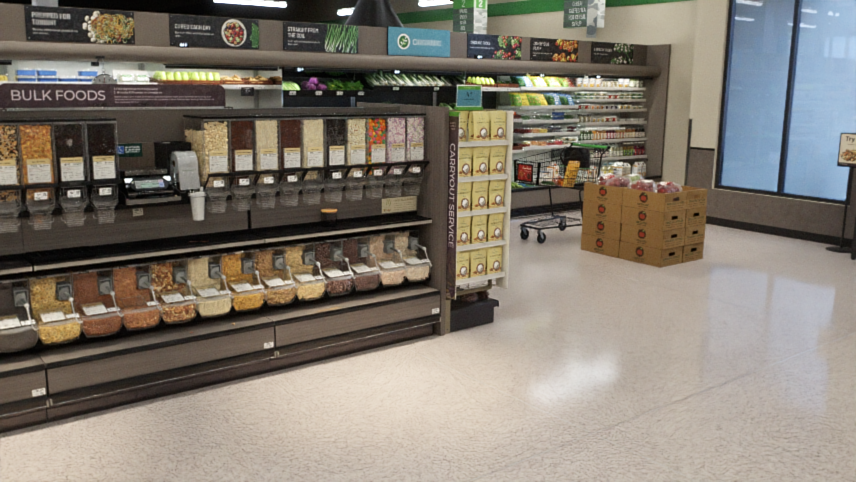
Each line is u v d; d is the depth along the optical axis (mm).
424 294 5219
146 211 4313
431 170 5290
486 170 5339
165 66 7361
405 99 9782
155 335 4292
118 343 4153
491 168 5373
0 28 6626
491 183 5393
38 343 3902
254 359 4520
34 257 3916
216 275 4565
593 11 14547
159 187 4206
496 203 5436
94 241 4169
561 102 10970
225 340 4398
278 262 4796
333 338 4820
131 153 4404
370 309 4976
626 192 7771
